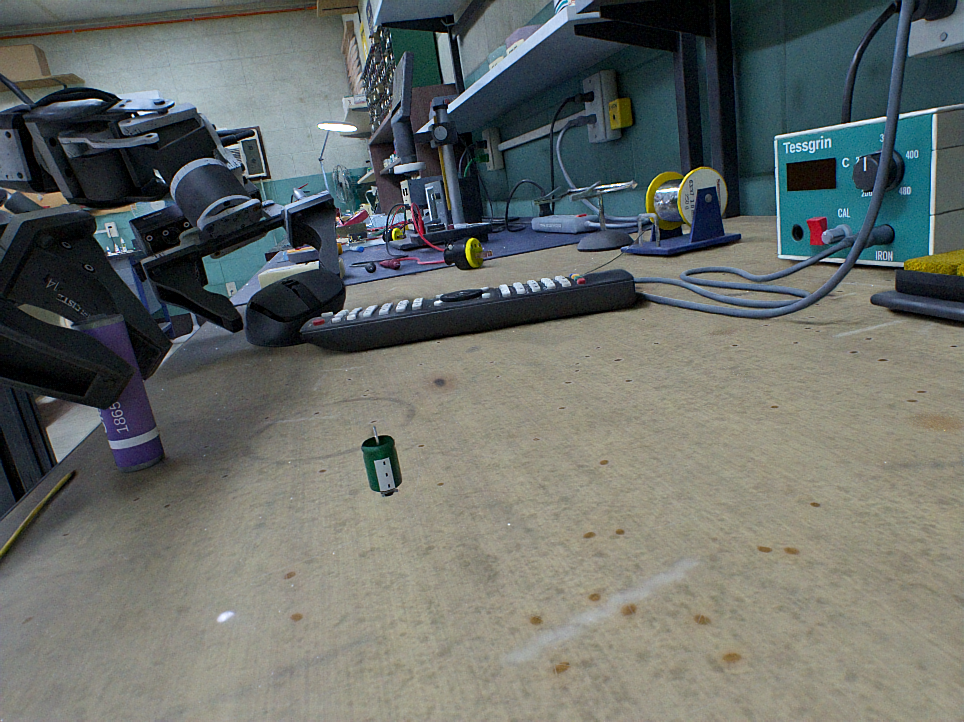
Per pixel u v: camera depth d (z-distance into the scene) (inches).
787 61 29.84
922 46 21.74
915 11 20.41
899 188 15.14
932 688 4.15
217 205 21.04
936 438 7.37
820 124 28.74
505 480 8.06
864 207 16.16
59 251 10.76
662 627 5.08
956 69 22.42
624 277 16.41
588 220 39.18
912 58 23.90
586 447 8.64
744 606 5.17
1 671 5.87
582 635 5.14
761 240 24.80
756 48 31.60
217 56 209.55
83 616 6.55
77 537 8.41
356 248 55.83
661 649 4.85
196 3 199.99
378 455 5.82
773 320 13.35
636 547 6.20
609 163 49.37
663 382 10.69
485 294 16.60
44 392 9.33
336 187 217.52
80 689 5.46
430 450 9.41
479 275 27.89
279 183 222.33
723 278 18.60
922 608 4.84
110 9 193.41
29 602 6.99
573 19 32.86
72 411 143.03
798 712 4.13
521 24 60.79
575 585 5.78
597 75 44.76
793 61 29.49
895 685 4.22
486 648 5.16
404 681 4.95
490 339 15.72
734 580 5.50
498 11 66.19
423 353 15.40
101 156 22.85
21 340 8.81
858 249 11.33
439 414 10.90
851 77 20.41
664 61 39.43
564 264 27.02
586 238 30.14
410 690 4.85
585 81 46.74
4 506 19.71
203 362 18.62
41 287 10.81
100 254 11.56
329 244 21.85
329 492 8.54
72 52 199.68
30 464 19.77
